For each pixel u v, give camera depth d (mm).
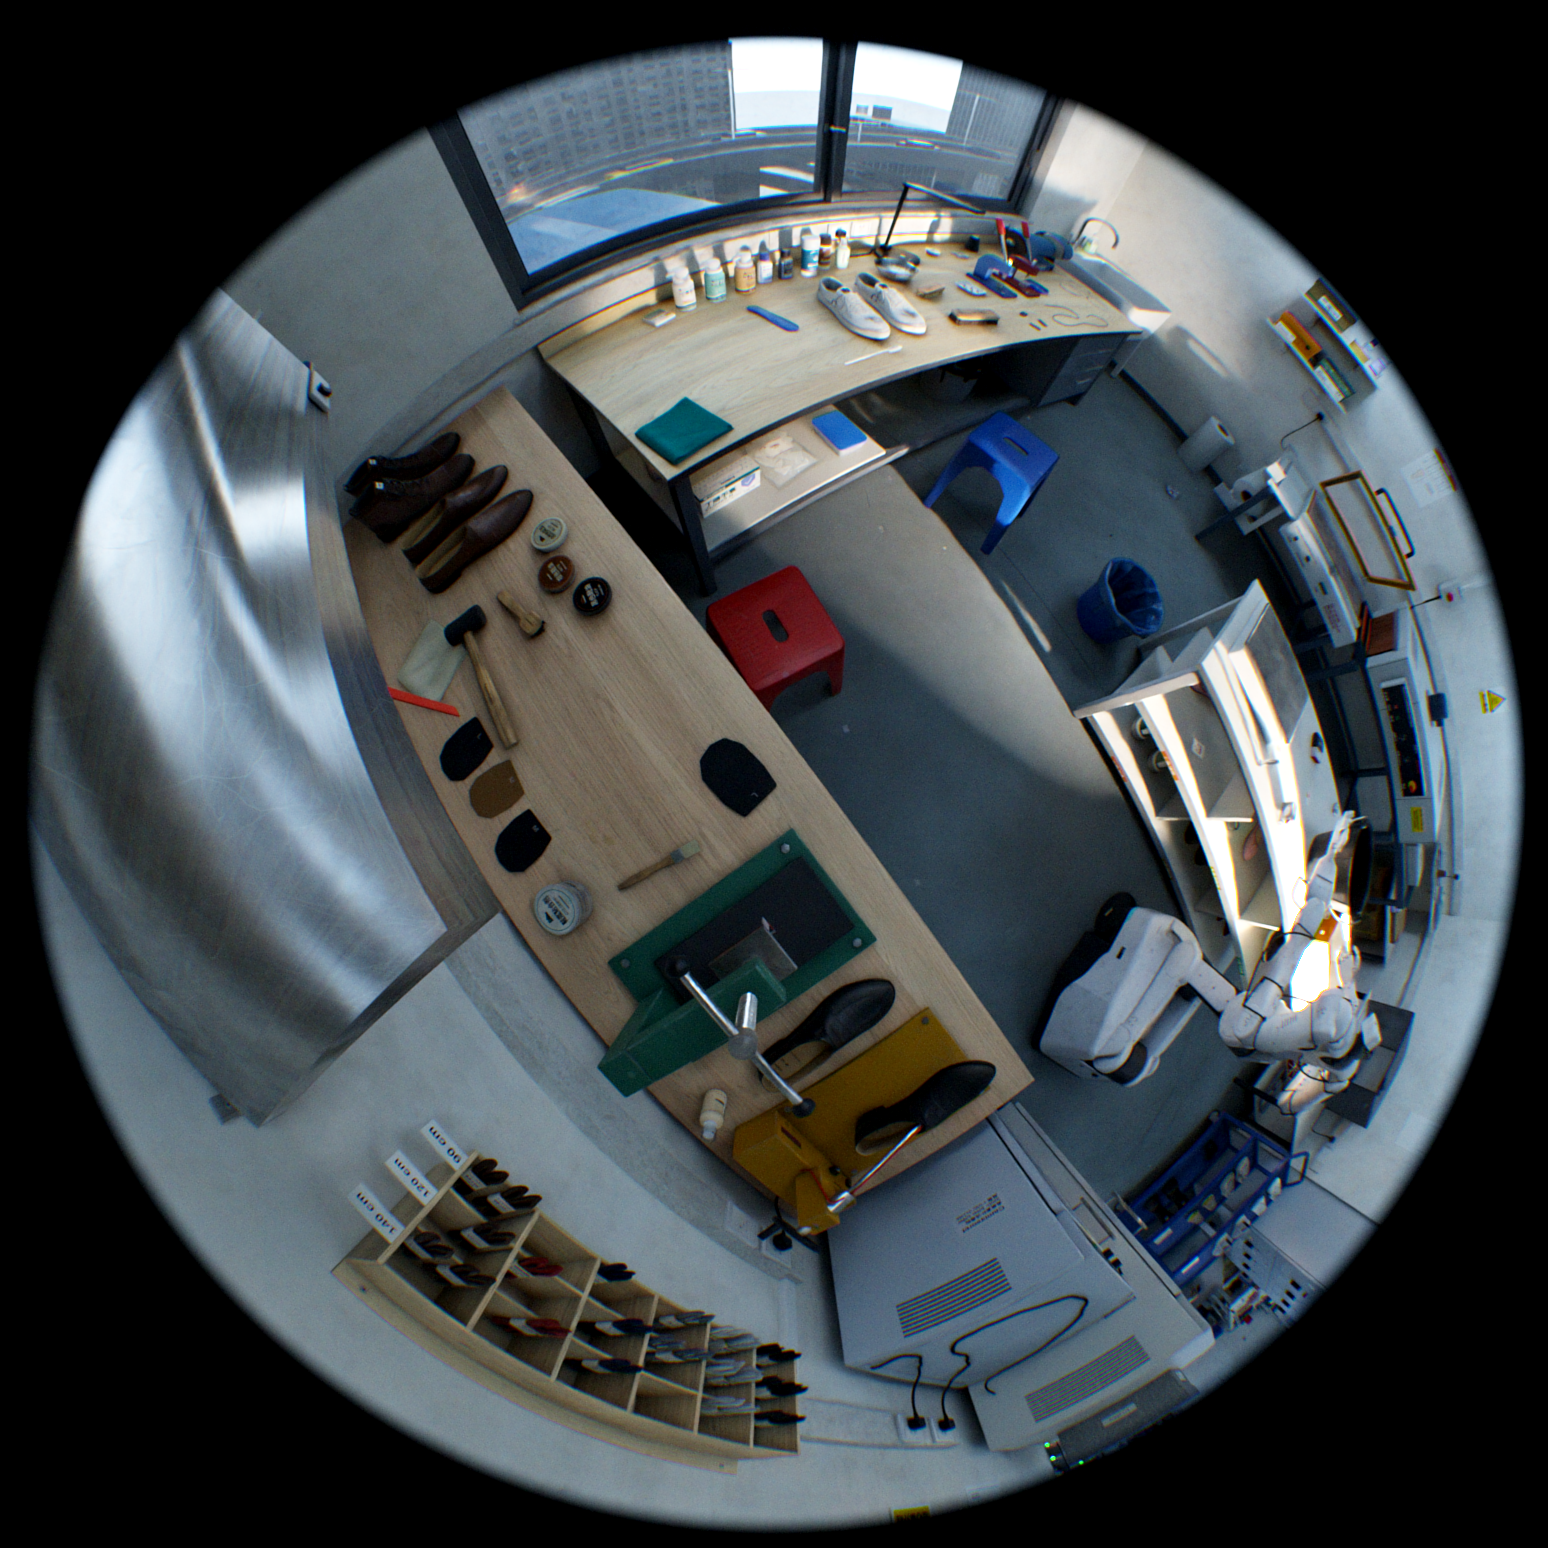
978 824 1739
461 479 940
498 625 951
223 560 78
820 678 1754
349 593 215
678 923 919
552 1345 190
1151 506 1792
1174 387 1508
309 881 131
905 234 941
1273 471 978
